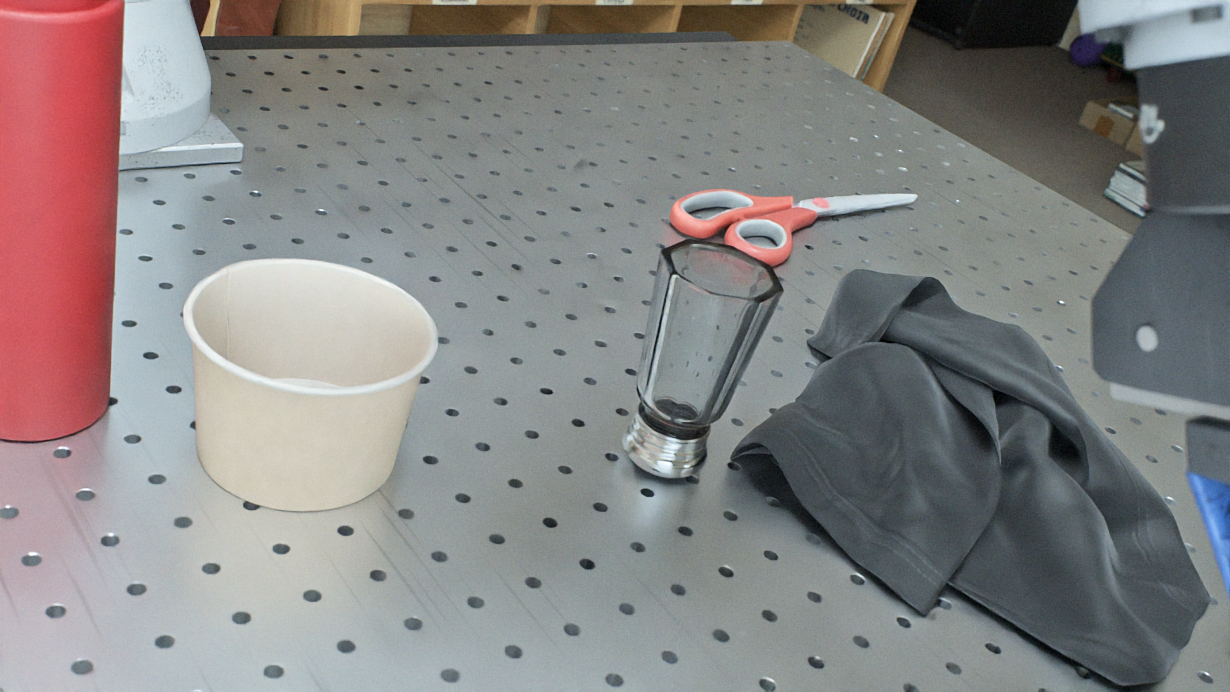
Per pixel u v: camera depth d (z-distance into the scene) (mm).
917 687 452
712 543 494
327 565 436
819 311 686
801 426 540
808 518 523
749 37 2688
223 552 430
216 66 779
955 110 3557
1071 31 4431
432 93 824
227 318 479
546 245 678
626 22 2478
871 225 804
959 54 4081
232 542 435
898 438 538
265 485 447
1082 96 3984
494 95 846
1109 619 482
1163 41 243
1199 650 508
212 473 458
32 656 377
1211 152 240
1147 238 286
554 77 903
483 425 526
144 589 411
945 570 493
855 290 630
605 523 489
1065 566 505
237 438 439
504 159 761
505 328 596
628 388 576
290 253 609
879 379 567
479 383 551
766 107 953
